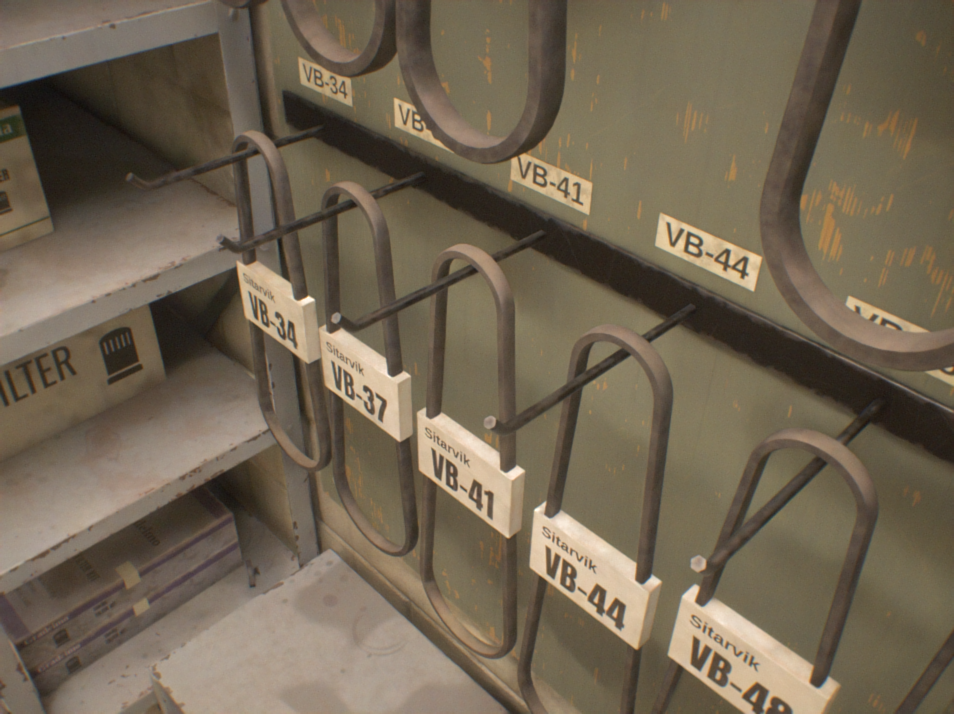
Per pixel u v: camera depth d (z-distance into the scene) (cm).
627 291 67.0
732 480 67.9
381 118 80.5
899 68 46.5
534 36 51.5
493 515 77.6
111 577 125.8
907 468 56.3
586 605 73.0
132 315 117.0
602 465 78.5
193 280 99.5
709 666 64.7
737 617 62.2
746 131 54.7
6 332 86.8
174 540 131.5
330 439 98.1
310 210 96.2
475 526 99.0
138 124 124.3
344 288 97.9
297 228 71.1
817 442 49.9
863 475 49.1
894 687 64.7
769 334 59.3
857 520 49.8
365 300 95.7
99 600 124.1
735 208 57.6
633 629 69.6
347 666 117.4
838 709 69.8
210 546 135.6
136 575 127.1
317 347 91.2
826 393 58.0
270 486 145.6
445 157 76.3
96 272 95.7
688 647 65.5
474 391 88.0
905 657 62.8
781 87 51.8
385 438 105.6
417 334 91.2
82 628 124.1
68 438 116.1
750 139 54.7
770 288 58.2
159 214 105.9
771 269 46.6
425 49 60.9
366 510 118.0
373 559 127.9
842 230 52.8
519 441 86.1
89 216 105.3
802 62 40.6
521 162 69.9
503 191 72.9
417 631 122.0
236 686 114.7
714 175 57.7
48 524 104.4
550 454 83.3
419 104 61.4
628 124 61.0
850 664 66.9
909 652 62.3
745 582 71.5
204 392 123.9
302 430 126.9
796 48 50.2
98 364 116.5
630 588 67.7
